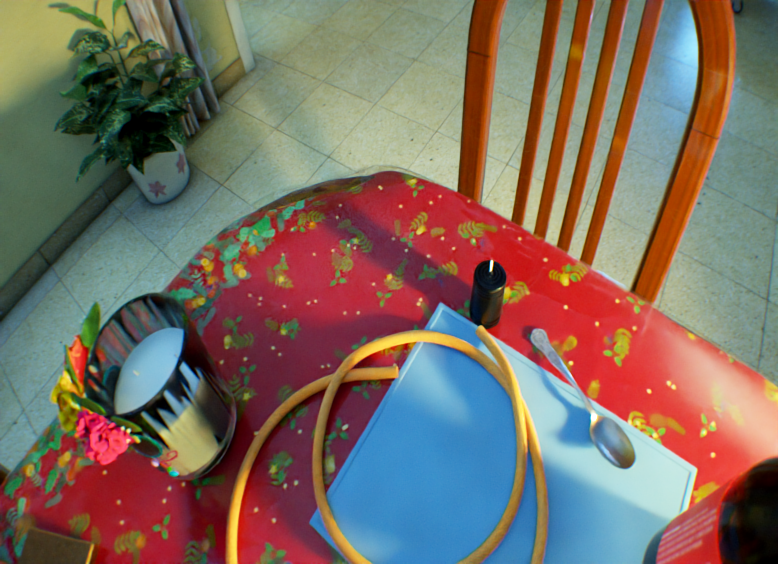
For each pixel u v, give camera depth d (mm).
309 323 513
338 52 2275
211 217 1751
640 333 463
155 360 402
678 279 1391
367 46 2275
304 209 599
